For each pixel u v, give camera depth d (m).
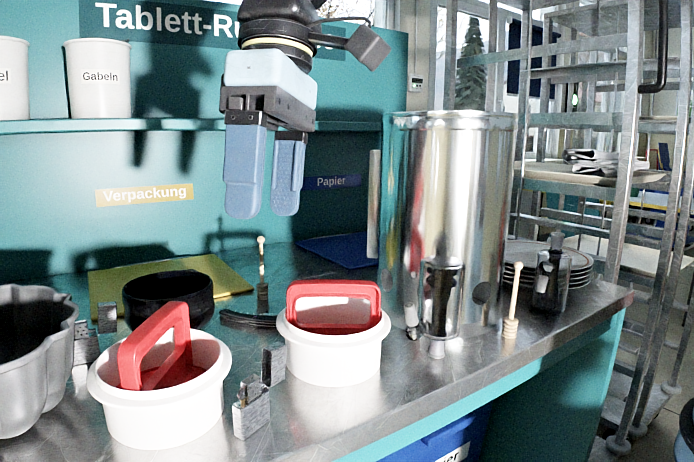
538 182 0.977
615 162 0.979
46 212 0.760
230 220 0.960
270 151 0.982
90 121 0.630
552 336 0.547
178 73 0.844
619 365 1.283
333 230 1.119
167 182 0.872
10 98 0.597
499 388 0.525
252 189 0.310
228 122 0.309
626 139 0.769
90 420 0.373
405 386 0.440
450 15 1.118
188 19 0.834
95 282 0.729
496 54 1.036
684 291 2.772
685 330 1.359
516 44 3.604
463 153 0.496
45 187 0.752
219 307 0.646
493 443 0.985
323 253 0.918
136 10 0.779
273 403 0.411
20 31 0.682
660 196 2.637
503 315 0.613
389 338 0.547
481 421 0.882
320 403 0.412
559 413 0.824
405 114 0.521
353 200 1.136
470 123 0.488
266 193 0.996
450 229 0.517
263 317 0.583
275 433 0.367
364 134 1.117
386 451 0.428
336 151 1.080
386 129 0.560
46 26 0.703
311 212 1.072
